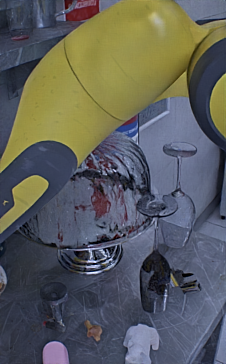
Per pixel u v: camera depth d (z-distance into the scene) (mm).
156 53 371
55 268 901
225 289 826
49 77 405
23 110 420
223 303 793
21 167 407
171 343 716
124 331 746
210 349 1125
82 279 870
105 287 848
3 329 752
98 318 775
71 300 818
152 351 703
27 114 414
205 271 876
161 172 1859
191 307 789
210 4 1855
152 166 1771
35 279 872
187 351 699
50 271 893
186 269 884
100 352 706
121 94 395
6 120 1032
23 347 716
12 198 426
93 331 740
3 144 1046
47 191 432
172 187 2004
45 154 404
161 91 410
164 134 1788
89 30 388
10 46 693
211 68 320
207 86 323
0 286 735
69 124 409
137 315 779
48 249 958
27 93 424
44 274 885
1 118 1017
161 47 369
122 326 756
